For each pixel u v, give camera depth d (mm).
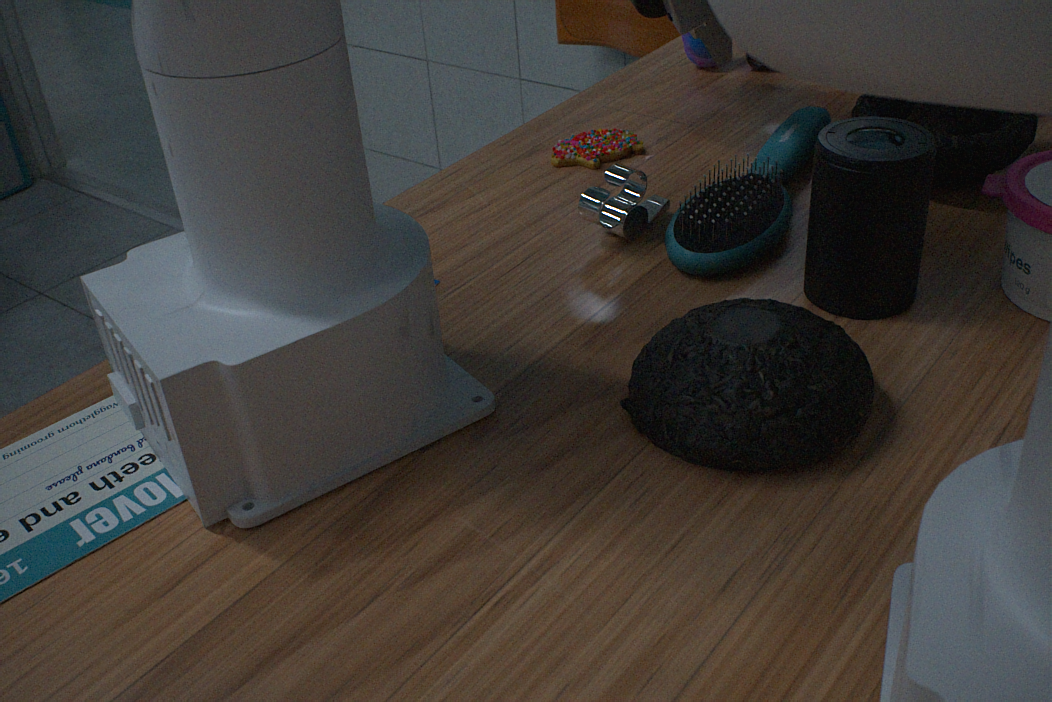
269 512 450
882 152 508
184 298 460
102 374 556
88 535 452
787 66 243
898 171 502
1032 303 533
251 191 419
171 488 474
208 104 401
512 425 495
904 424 475
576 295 586
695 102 803
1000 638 281
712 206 628
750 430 440
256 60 393
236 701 377
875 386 500
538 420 497
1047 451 268
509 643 389
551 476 464
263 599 416
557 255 625
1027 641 279
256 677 385
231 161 412
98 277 481
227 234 431
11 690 388
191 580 428
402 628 399
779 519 432
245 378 419
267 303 444
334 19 414
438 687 376
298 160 419
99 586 429
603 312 570
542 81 1706
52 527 458
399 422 476
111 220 2808
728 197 614
